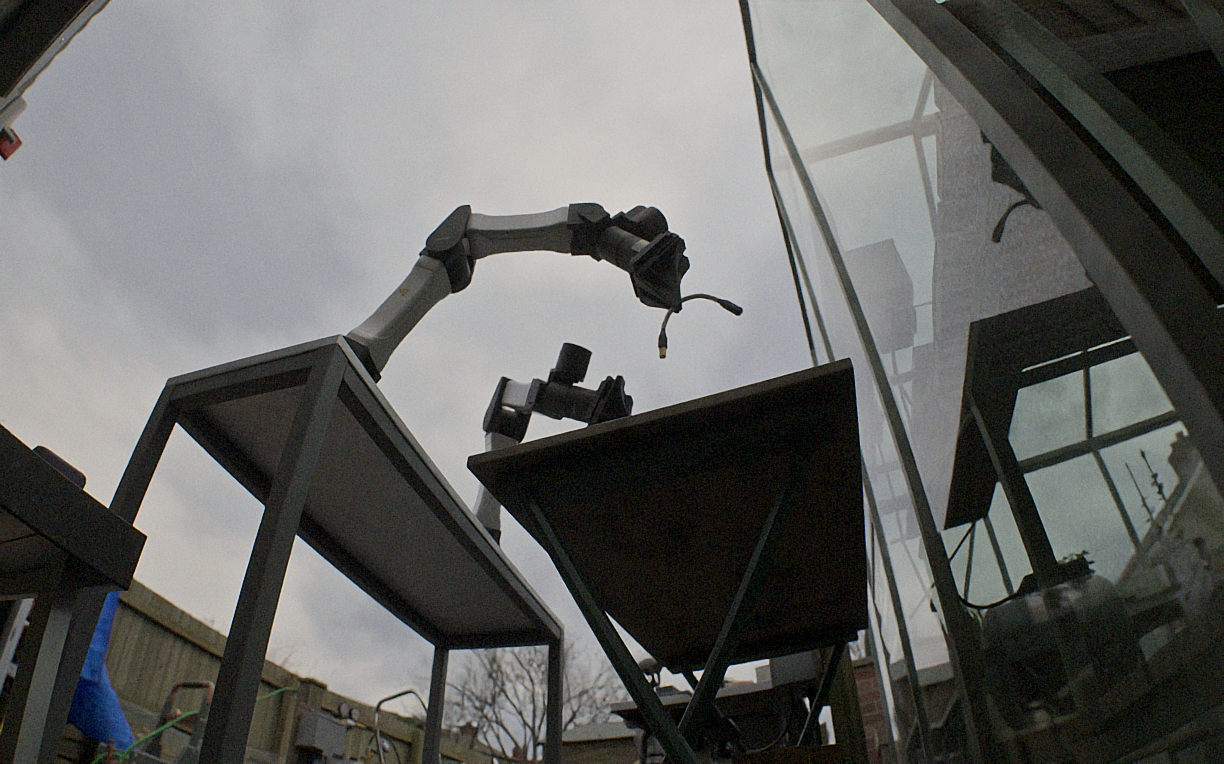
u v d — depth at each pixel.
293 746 2.136
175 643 3.989
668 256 0.961
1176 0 0.398
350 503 0.923
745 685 1.763
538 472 0.788
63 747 2.536
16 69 0.639
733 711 1.954
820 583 1.094
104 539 0.407
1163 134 0.275
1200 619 0.237
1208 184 0.244
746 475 0.824
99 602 0.543
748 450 0.734
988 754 0.577
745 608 0.619
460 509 0.930
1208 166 0.514
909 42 0.373
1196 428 0.165
